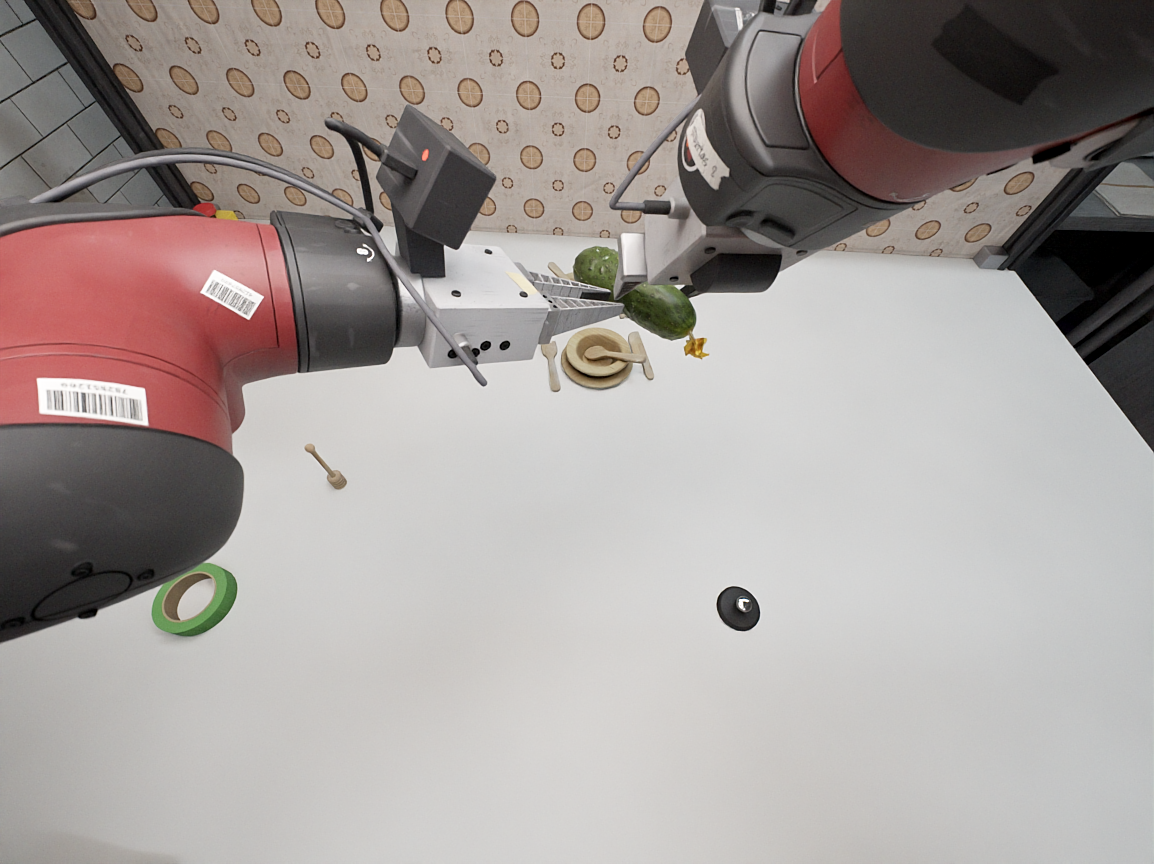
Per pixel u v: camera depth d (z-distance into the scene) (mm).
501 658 559
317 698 532
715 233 242
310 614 584
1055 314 1536
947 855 464
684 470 713
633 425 759
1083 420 781
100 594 142
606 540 647
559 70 796
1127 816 483
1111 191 1174
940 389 815
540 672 552
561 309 341
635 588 610
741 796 488
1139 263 1901
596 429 753
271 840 462
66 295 164
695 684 547
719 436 750
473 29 757
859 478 710
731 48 170
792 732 521
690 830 472
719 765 503
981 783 497
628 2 716
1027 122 121
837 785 495
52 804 474
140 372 158
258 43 791
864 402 795
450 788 488
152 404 155
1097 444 754
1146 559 644
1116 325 1469
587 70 793
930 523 669
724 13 234
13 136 954
